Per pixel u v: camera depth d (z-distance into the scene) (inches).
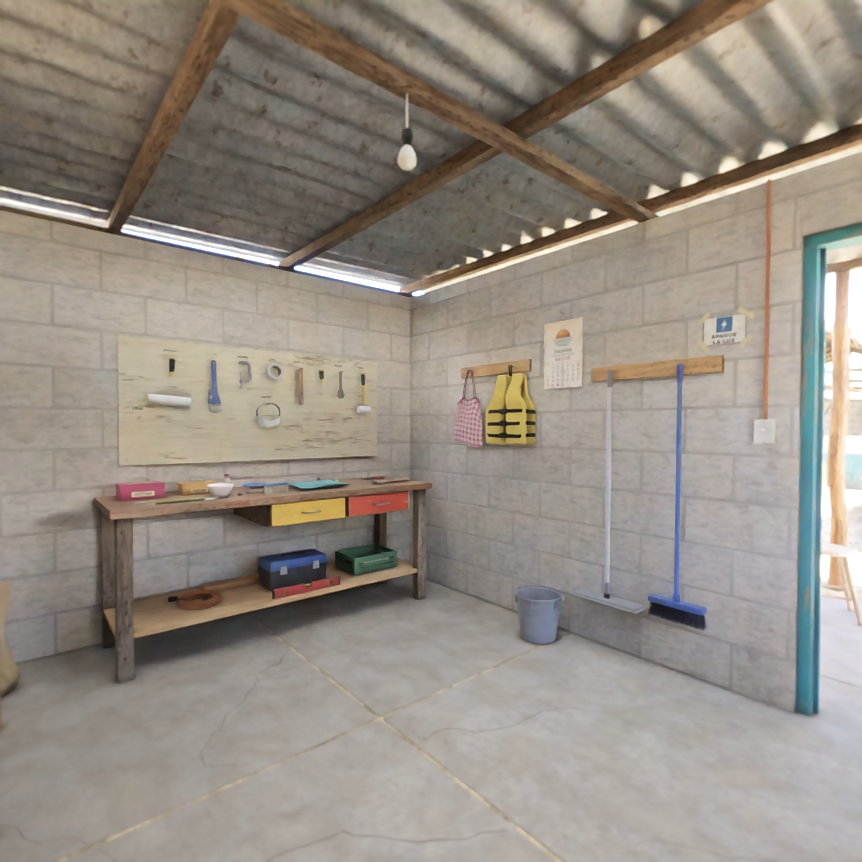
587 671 101.10
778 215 87.24
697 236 97.55
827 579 164.13
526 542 130.92
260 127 81.72
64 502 108.60
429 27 60.49
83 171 95.31
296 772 71.30
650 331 104.92
